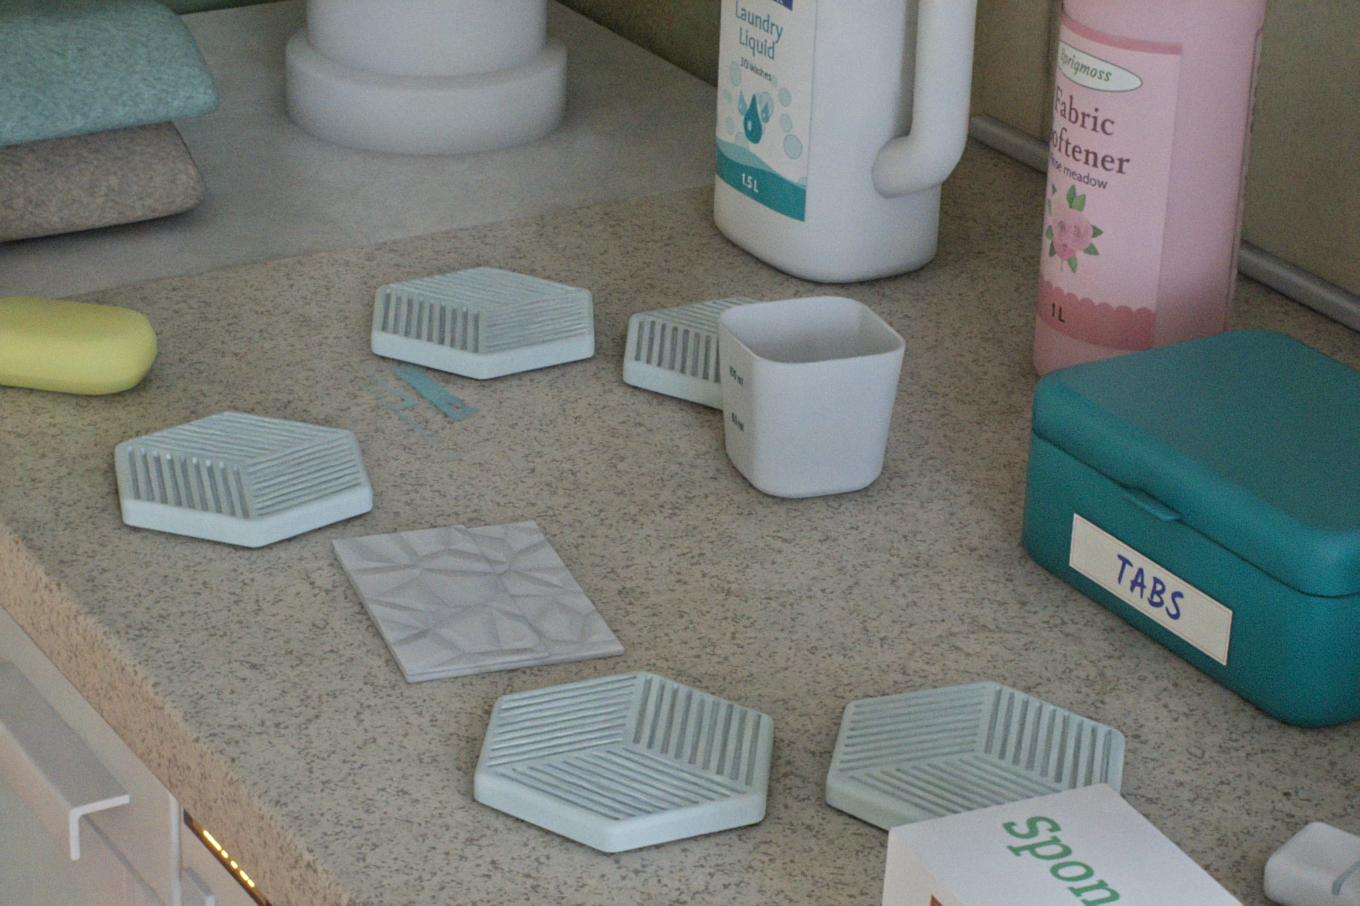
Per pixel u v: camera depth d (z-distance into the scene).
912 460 1.362
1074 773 1.115
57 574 1.242
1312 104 1.515
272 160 1.783
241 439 1.329
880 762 1.112
